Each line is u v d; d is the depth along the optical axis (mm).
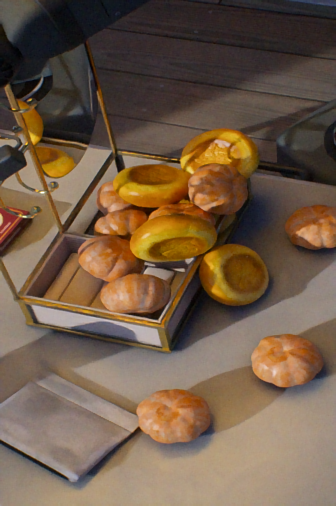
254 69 2338
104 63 2397
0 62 777
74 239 1088
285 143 1272
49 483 963
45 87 969
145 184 1076
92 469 969
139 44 2431
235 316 1069
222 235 1132
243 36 2417
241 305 1077
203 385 1018
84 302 1061
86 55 1030
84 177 1218
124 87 2337
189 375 1027
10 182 1223
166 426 952
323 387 1005
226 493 941
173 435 954
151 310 1017
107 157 1236
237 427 984
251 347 1042
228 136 1092
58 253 1083
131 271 1030
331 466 950
